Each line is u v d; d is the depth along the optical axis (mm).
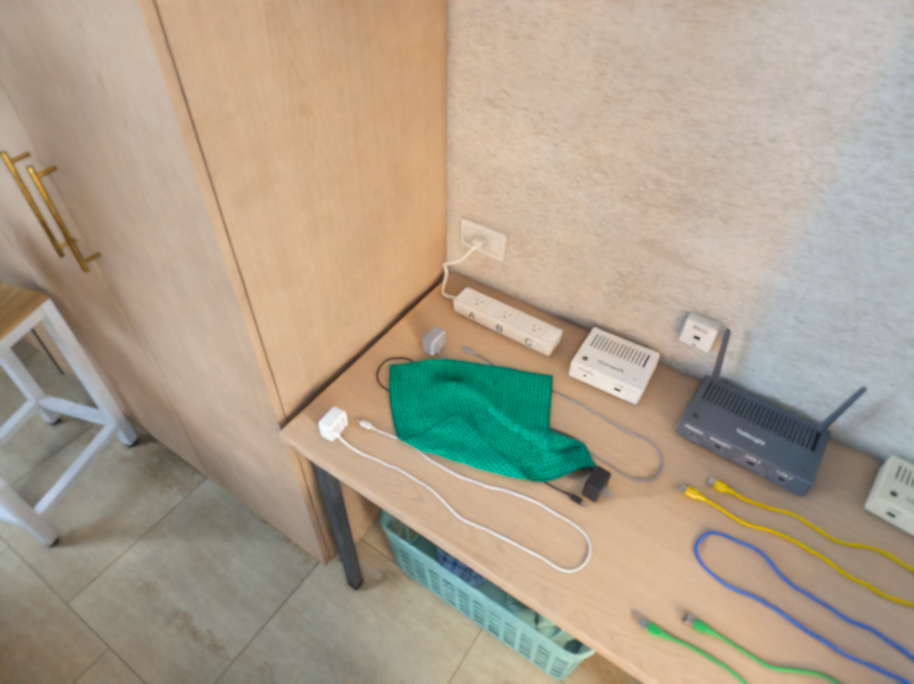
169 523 1819
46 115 954
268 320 1034
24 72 908
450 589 1660
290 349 1119
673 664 882
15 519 1676
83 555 1747
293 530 1629
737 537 1021
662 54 928
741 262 1057
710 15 861
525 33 1035
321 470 1251
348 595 1675
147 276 1121
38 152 1070
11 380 2203
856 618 930
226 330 1056
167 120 756
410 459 1122
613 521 1039
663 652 893
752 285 1071
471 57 1123
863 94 813
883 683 867
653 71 951
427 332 1316
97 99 827
